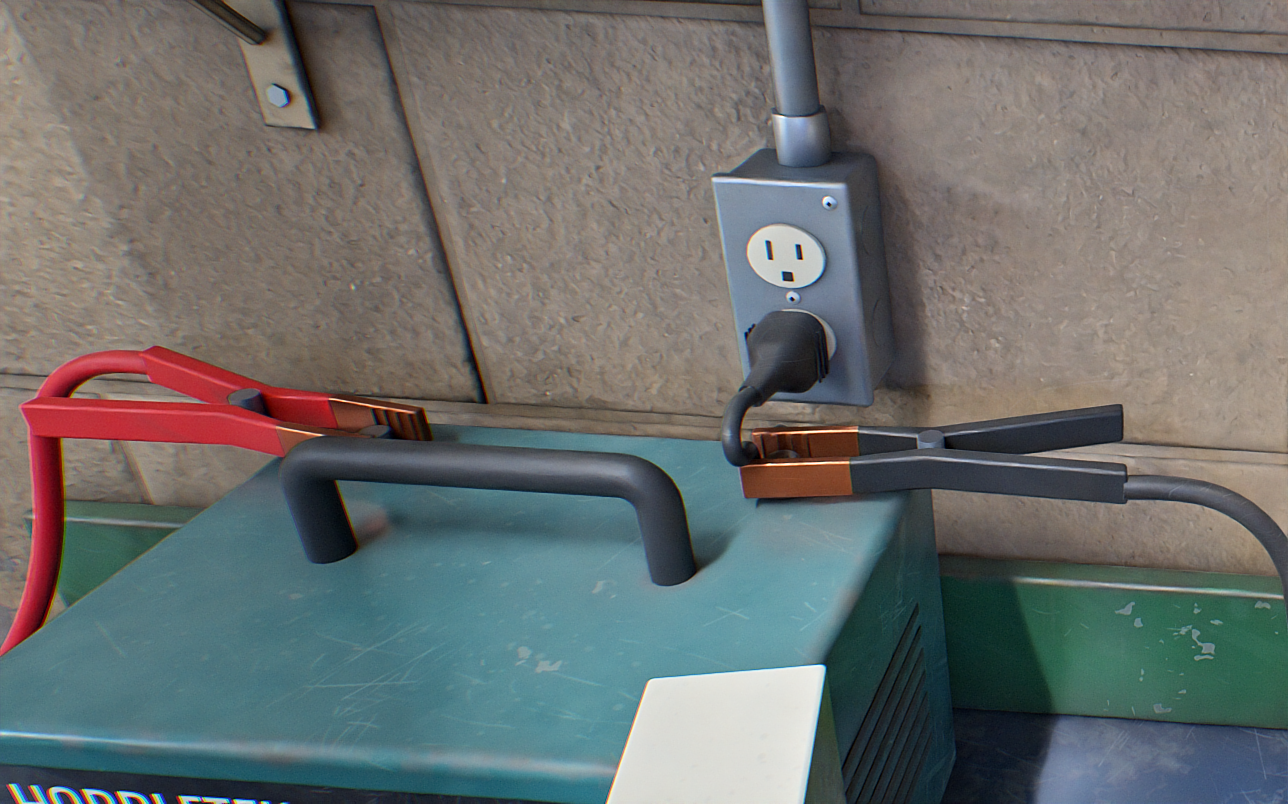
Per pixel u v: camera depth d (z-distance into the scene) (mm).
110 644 435
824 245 543
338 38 561
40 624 644
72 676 421
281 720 407
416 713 412
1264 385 619
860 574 488
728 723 288
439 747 400
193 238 610
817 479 516
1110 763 666
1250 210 577
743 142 574
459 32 557
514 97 570
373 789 401
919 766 576
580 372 634
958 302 606
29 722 402
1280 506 651
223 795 405
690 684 298
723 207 537
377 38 561
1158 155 567
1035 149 569
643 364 630
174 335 636
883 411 636
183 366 561
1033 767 662
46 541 624
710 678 300
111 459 673
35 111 584
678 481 536
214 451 668
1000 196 580
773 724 288
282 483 463
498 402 647
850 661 475
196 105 579
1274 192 573
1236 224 581
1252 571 671
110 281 623
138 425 530
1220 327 605
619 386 637
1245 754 676
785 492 517
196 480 677
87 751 400
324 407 544
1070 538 667
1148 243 587
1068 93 556
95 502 678
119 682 419
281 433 521
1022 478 521
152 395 656
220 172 594
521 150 581
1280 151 564
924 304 607
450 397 645
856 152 574
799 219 538
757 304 558
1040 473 519
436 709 414
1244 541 662
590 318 620
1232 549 665
